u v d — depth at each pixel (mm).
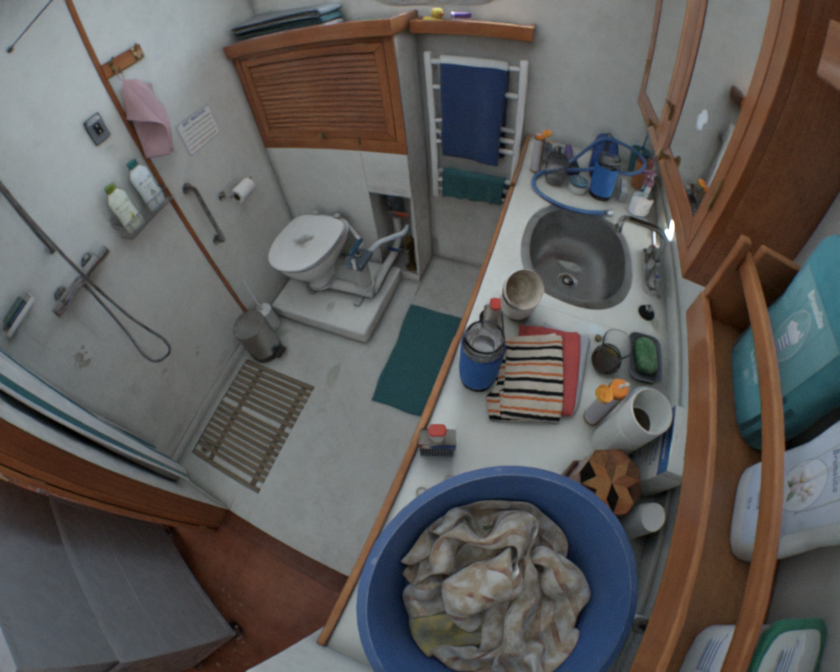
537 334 750
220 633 1021
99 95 713
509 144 1295
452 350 758
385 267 1880
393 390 1662
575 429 648
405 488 637
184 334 1466
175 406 1512
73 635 464
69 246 842
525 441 652
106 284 1027
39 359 826
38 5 330
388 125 1220
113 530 998
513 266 876
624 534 402
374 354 1784
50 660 336
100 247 914
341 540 1348
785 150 198
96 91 695
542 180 1058
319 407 1672
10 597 369
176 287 1350
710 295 325
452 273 1993
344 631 507
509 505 547
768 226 282
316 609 1208
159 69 860
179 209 1226
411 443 667
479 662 429
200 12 855
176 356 1452
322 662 420
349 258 1641
